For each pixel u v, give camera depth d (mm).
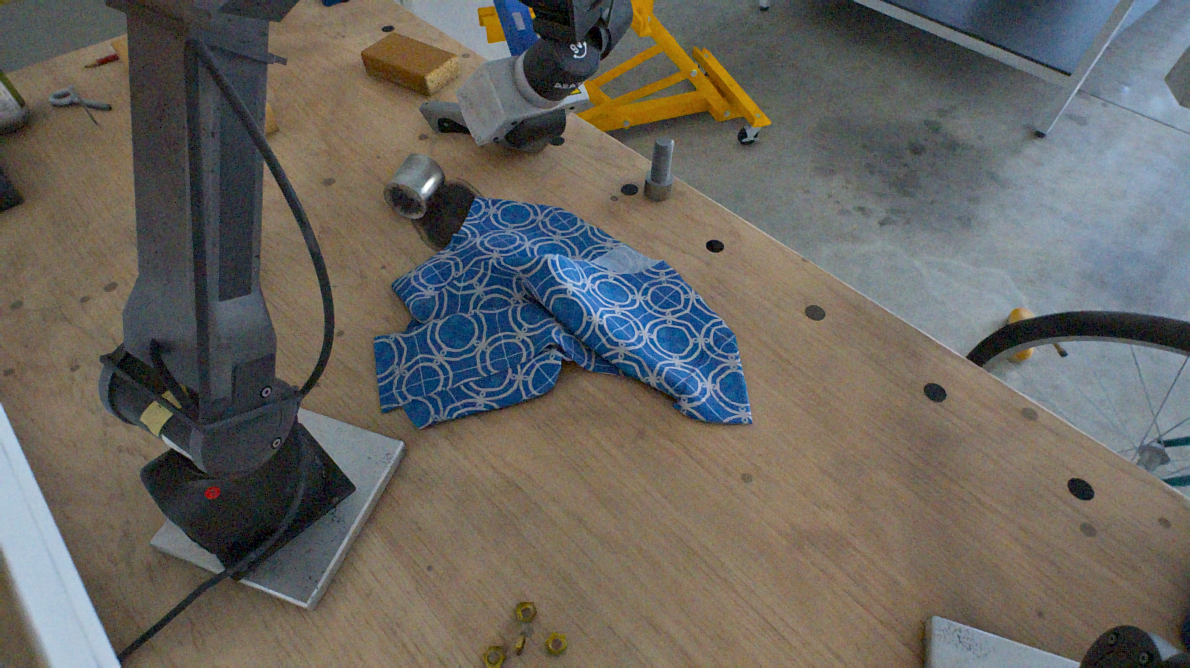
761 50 2614
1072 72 2092
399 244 641
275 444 376
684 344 563
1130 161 2180
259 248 332
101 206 673
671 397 532
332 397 531
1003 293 1812
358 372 546
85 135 749
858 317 586
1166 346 952
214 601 432
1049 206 2038
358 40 884
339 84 817
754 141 2239
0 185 653
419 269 610
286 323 579
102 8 2042
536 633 421
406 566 447
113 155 726
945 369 551
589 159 725
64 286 605
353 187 694
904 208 2029
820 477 489
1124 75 2510
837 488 484
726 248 639
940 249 1918
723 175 2125
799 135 2262
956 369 551
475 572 445
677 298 595
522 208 671
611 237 646
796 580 442
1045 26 2277
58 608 112
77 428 512
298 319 581
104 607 429
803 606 432
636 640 418
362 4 947
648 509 473
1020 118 2331
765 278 615
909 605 432
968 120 2322
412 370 534
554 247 634
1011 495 481
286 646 415
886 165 2161
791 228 1971
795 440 508
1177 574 446
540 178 705
